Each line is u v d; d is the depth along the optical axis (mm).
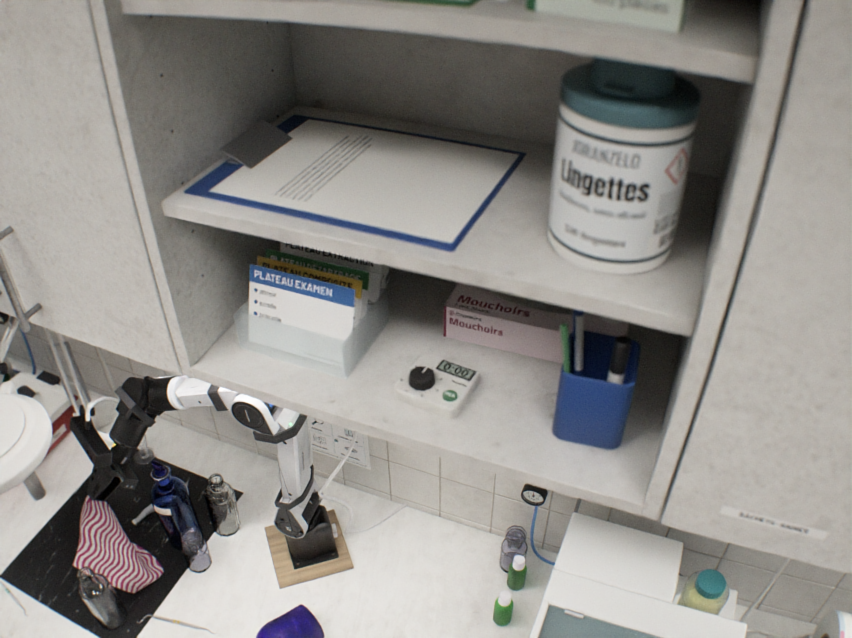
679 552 1062
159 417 1666
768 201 489
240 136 840
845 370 540
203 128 799
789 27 416
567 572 1045
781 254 508
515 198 758
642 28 500
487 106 871
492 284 656
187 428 1634
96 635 1208
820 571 1136
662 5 488
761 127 461
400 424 814
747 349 567
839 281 501
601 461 768
